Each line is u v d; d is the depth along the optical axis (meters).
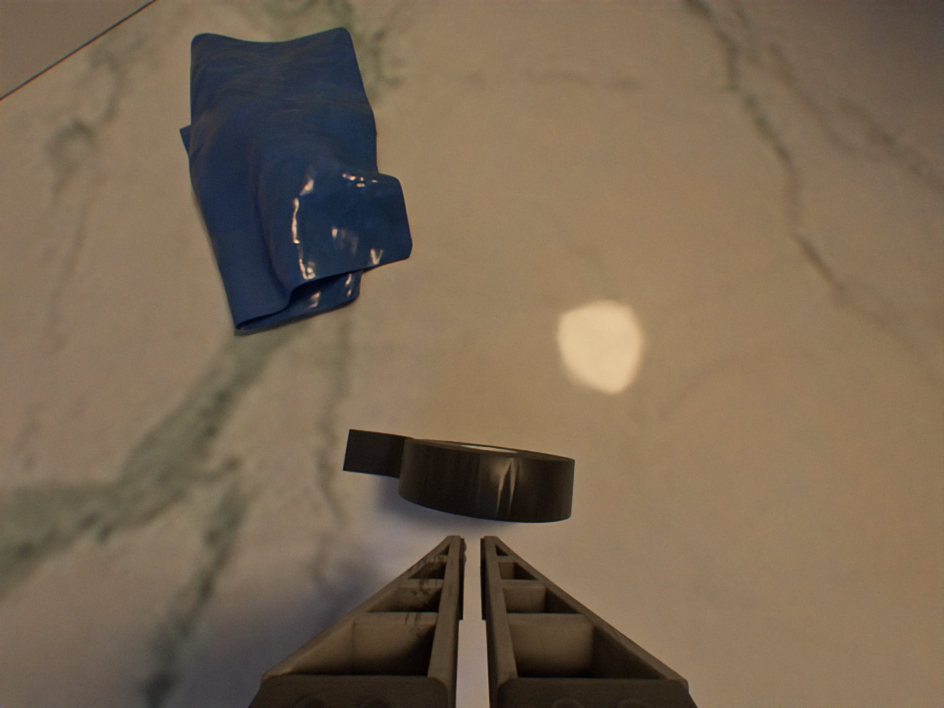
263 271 0.246
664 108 0.279
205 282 0.262
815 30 0.287
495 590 0.081
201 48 0.267
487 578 0.089
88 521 0.238
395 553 0.233
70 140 0.281
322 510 0.238
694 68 0.284
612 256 0.261
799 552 0.230
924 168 0.268
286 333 0.256
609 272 0.260
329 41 0.285
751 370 0.248
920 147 0.271
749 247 0.261
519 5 0.294
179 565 0.234
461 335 0.254
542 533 0.234
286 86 0.262
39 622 0.230
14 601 0.232
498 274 0.260
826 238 0.261
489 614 0.078
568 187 0.270
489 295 0.258
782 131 0.274
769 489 0.236
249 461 0.243
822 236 0.262
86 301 0.261
